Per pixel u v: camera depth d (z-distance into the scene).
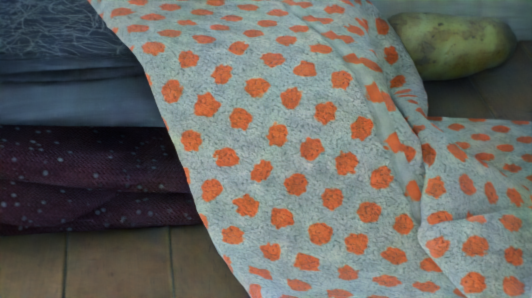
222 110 0.672
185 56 0.683
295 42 0.697
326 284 0.646
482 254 0.636
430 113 0.858
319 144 0.666
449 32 0.875
